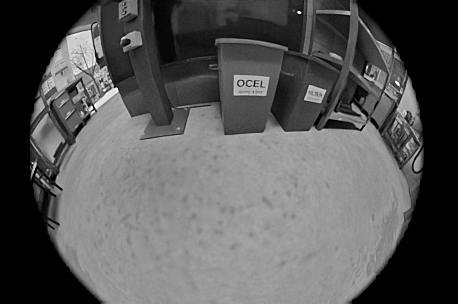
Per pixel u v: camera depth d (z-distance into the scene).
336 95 0.375
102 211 0.253
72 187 0.251
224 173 0.418
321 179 0.375
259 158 0.460
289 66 0.384
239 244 0.255
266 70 0.311
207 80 0.650
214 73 0.617
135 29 0.162
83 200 0.240
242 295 0.130
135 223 0.265
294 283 0.129
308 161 0.441
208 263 0.213
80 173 0.347
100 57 0.245
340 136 0.568
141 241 0.227
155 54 0.338
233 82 0.346
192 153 0.480
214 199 0.353
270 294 0.118
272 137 0.541
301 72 0.325
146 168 0.424
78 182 0.298
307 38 0.369
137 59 0.280
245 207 0.334
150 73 0.354
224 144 0.512
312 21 0.234
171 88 0.646
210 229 0.288
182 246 0.244
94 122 0.870
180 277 0.168
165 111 0.536
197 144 0.514
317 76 0.305
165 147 0.504
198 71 0.591
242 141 0.523
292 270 0.168
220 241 0.263
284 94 0.498
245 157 0.464
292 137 0.543
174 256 0.217
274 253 0.224
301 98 0.401
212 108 0.726
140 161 0.448
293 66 0.357
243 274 0.187
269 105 0.431
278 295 0.108
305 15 0.210
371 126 0.827
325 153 0.468
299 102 0.418
